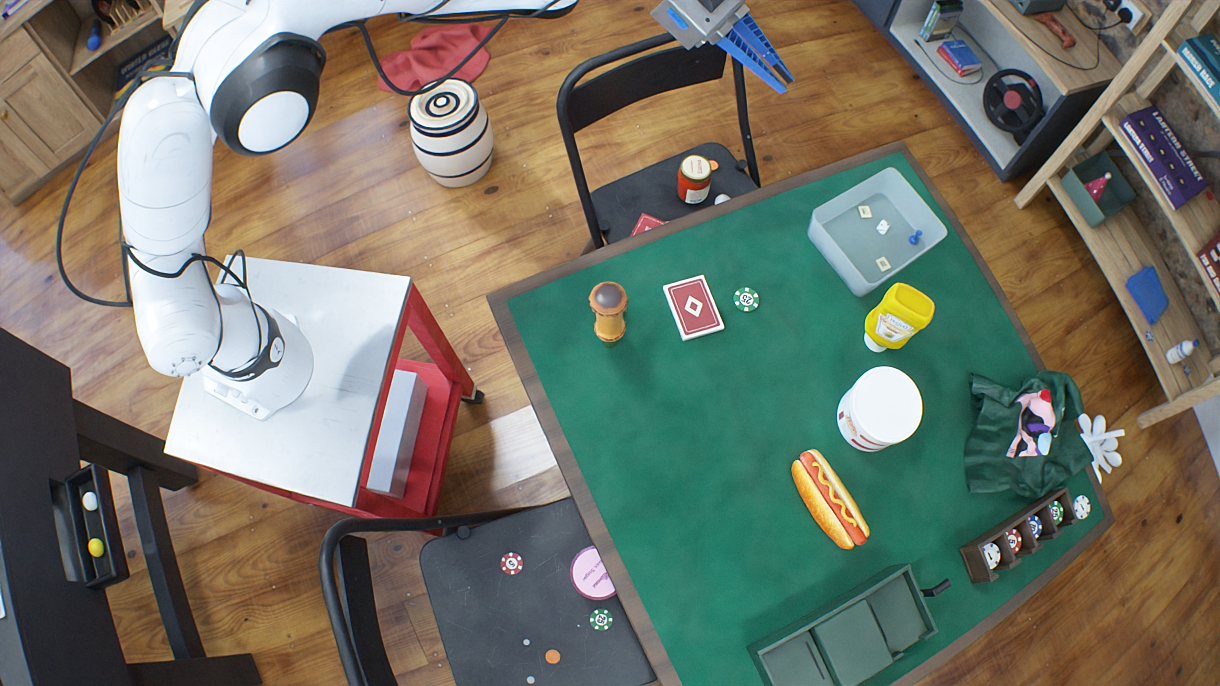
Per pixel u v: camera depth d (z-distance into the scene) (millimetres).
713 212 1029
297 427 972
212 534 1558
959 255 1009
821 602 830
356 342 1020
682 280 987
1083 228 1667
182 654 1172
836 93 2051
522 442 1657
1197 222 1279
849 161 1069
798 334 959
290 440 965
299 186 1924
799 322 965
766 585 839
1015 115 1844
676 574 846
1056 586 1501
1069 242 1877
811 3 2217
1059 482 849
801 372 939
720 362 944
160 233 555
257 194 1919
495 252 1834
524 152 1950
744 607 830
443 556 1124
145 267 593
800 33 2151
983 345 954
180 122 478
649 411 920
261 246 1852
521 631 1082
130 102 456
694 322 954
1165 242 1636
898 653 745
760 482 887
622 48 1087
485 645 1072
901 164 1069
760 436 908
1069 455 888
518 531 1141
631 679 1054
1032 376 937
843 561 848
